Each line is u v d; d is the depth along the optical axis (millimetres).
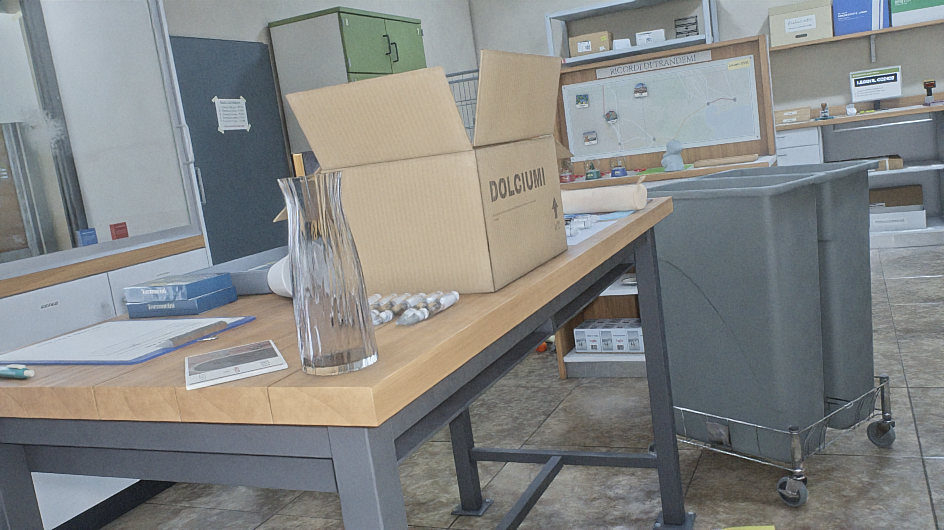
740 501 2268
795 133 5451
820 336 2242
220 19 4088
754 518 2165
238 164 3986
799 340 2169
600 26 6453
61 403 949
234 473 984
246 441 917
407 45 4839
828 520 2103
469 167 1119
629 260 2074
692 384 2395
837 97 5866
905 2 5484
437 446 3002
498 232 1166
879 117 5223
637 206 1851
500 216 1177
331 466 920
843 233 2275
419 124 1111
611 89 3614
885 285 4449
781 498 2217
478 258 1140
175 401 874
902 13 5504
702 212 2222
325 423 796
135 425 986
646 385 3351
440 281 1172
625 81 3582
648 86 3546
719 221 2185
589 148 3706
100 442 1018
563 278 1287
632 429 2900
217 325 1132
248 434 914
